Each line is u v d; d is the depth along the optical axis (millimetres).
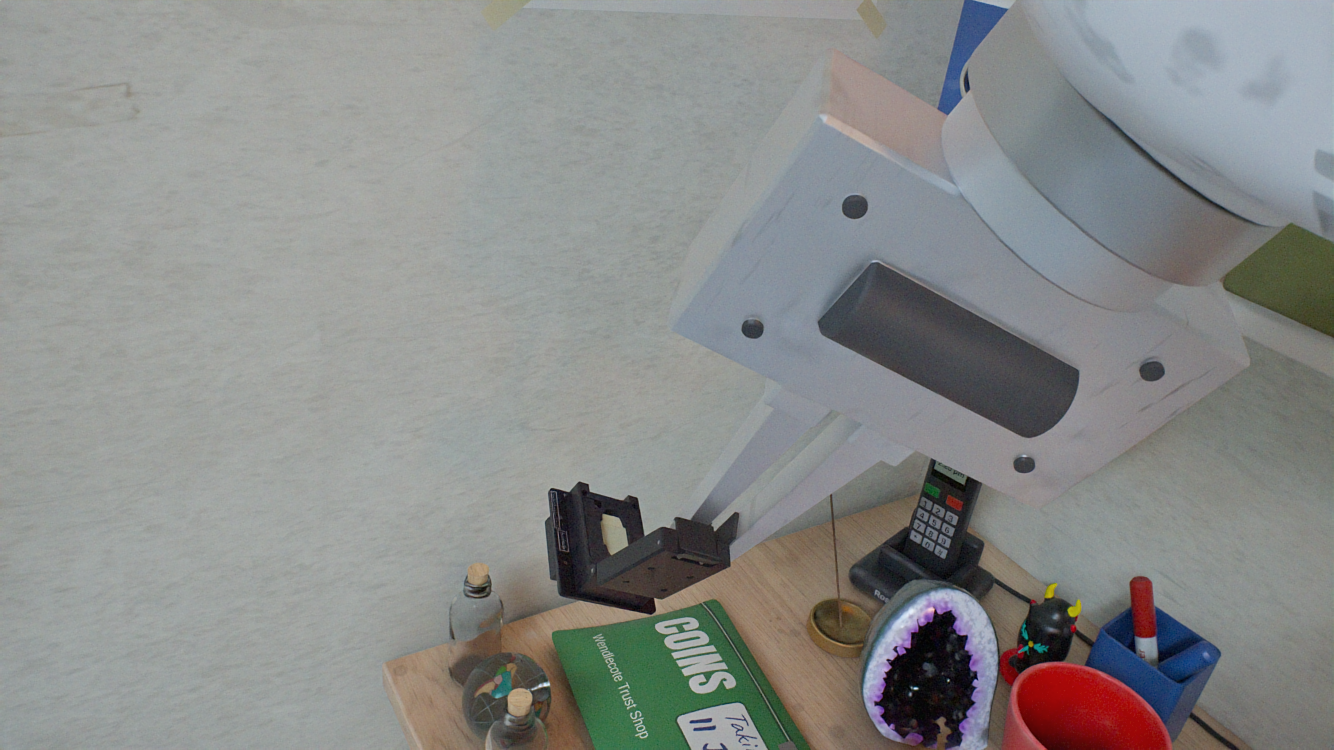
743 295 246
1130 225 189
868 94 222
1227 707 777
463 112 577
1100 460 269
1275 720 744
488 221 619
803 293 242
